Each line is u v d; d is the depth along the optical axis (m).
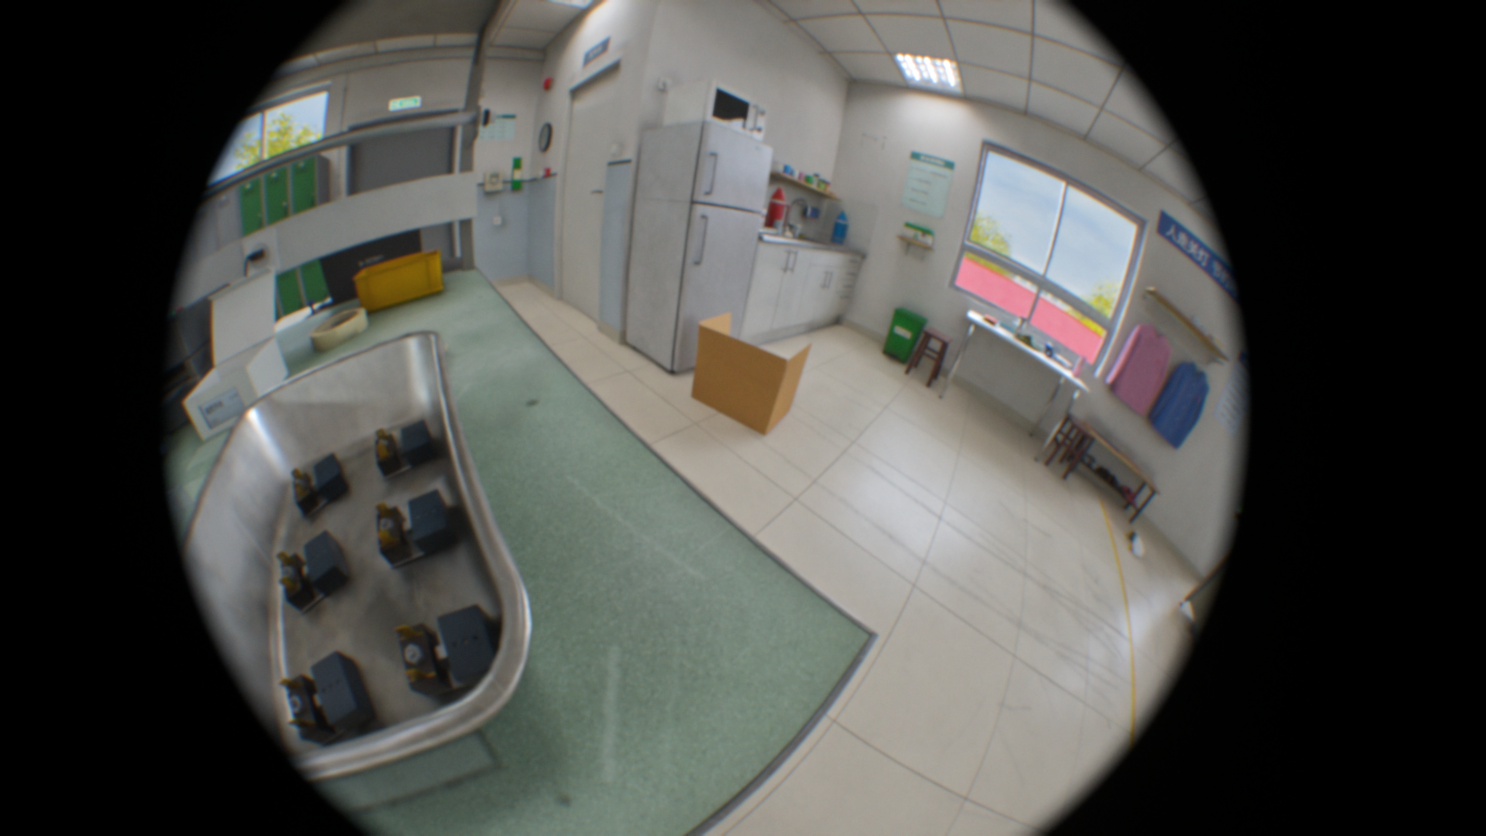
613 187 1.718
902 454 1.611
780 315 2.405
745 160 1.381
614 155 1.567
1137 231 0.764
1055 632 0.639
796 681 0.101
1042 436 2.050
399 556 0.101
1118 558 0.859
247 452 0.059
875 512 1.247
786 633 0.119
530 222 2.928
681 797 0.058
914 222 2.443
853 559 1.046
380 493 0.129
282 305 1.081
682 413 1.653
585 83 1.619
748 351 1.446
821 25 1.255
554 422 0.214
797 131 2.176
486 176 2.292
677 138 1.280
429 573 0.106
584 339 2.215
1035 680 0.502
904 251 2.637
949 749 0.415
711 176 1.316
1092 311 1.421
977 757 0.354
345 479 0.121
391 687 0.056
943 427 1.930
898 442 1.702
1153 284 0.763
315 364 0.213
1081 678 0.400
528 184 2.735
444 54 1.136
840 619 0.125
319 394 0.117
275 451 0.087
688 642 0.113
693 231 1.440
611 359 2.018
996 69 0.823
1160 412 0.885
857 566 1.021
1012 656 0.623
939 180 2.071
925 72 1.377
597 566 0.136
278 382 0.162
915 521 1.214
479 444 0.183
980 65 0.892
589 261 2.299
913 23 0.831
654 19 0.967
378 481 0.135
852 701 0.617
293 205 0.798
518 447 0.188
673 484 0.186
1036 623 0.708
